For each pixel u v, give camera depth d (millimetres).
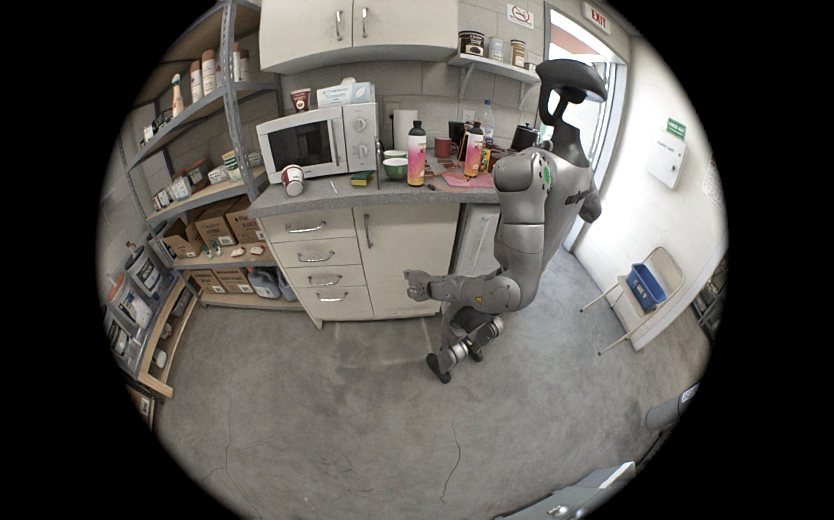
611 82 701
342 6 322
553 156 250
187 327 958
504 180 263
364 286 927
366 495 458
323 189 629
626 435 393
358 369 1006
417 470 587
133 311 418
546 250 360
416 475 565
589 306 1191
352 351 1089
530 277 266
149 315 537
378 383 952
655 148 564
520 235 256
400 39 459
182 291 1034
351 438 702
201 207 947
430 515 372
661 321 647
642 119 615
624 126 830
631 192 963
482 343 915
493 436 700
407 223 721
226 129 738
